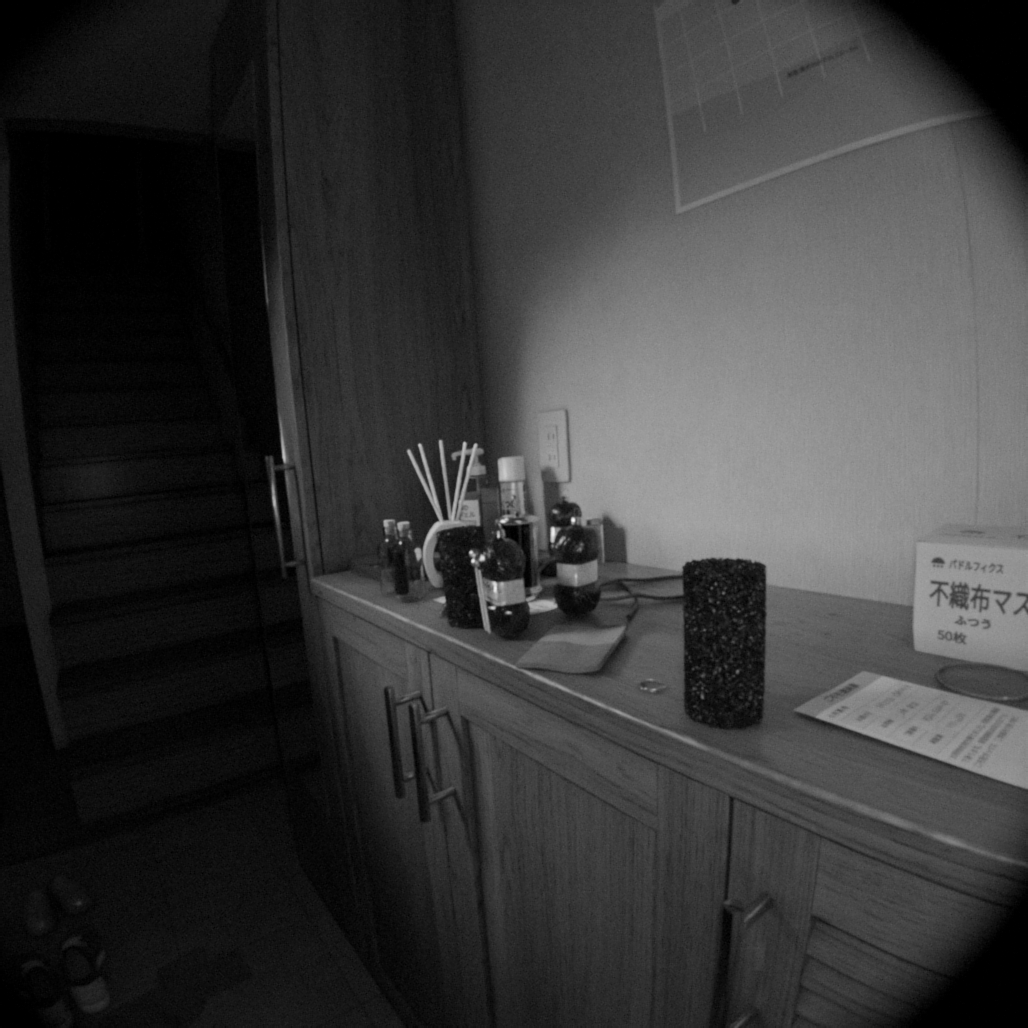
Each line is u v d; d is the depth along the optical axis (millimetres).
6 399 2041
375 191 948
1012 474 469
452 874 668
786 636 505
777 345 641
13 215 2145
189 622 2284
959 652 411
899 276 523
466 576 593
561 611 639
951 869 227
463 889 650
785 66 565
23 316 2437
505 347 1044
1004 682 362
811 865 296
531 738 499
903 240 513
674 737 358
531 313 974
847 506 603
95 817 1718
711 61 635
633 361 815
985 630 394
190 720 2010
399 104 958
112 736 1897
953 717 328
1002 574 380
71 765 1696
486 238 1044
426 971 814
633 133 750
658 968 403
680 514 786
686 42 655
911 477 545
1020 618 373
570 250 881
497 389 1080
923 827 240
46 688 2181
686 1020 383
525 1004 588
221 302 2800
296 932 1268
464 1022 712
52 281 3680
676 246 728
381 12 921
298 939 1247
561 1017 533
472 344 1080
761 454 678
